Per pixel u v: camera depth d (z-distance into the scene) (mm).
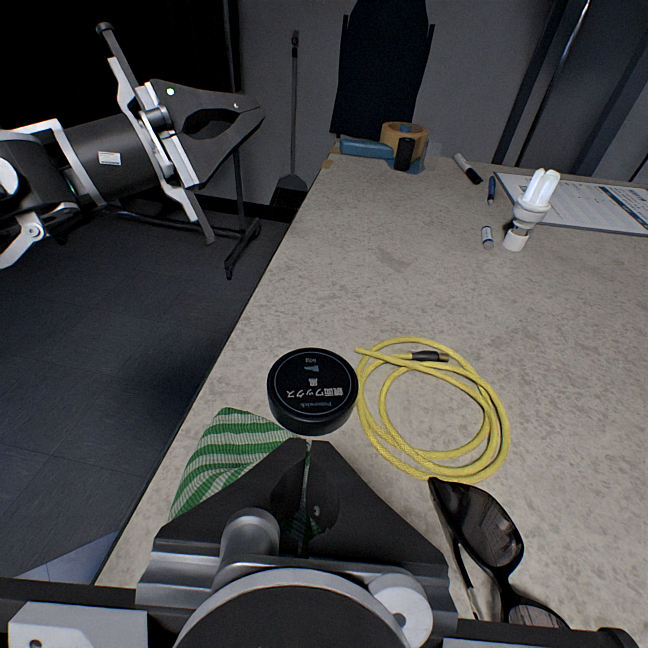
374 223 574
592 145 905
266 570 84
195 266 1905
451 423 313
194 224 1939
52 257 1869
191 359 1443
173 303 1679
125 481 1080
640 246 581
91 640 82
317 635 65
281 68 1772
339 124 1870
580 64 1378
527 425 317
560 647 93
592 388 354
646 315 447
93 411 1242
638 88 819
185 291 1749
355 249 512
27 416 1211
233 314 1654
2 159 235
